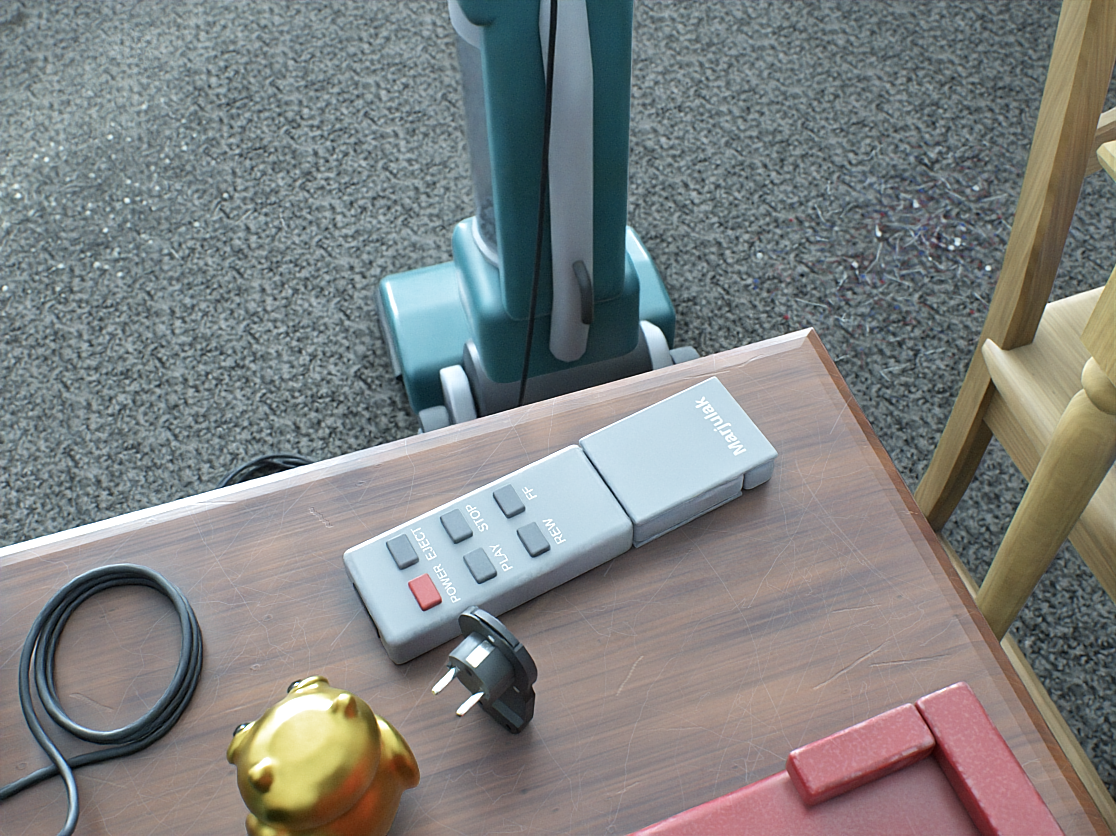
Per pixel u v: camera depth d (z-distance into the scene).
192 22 1.928
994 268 1.581
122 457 1.442
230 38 1.902
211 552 0.528
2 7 1.965
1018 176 1.679
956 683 0.438
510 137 1.020
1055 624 1.286
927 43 1.852
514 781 0.465
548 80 0.944
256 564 0.524
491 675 0.428
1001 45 1.845
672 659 0.493
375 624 0.489
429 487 0.544
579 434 0.559
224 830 0.457
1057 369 0.917
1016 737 0.470
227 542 0.530
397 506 0.539
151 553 0.528
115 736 0.468
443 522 0.506
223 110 1.802
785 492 0.538
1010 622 0.929
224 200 1.691
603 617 0.505
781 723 0.476
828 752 0.423
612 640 0.499
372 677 0.492
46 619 0.500
